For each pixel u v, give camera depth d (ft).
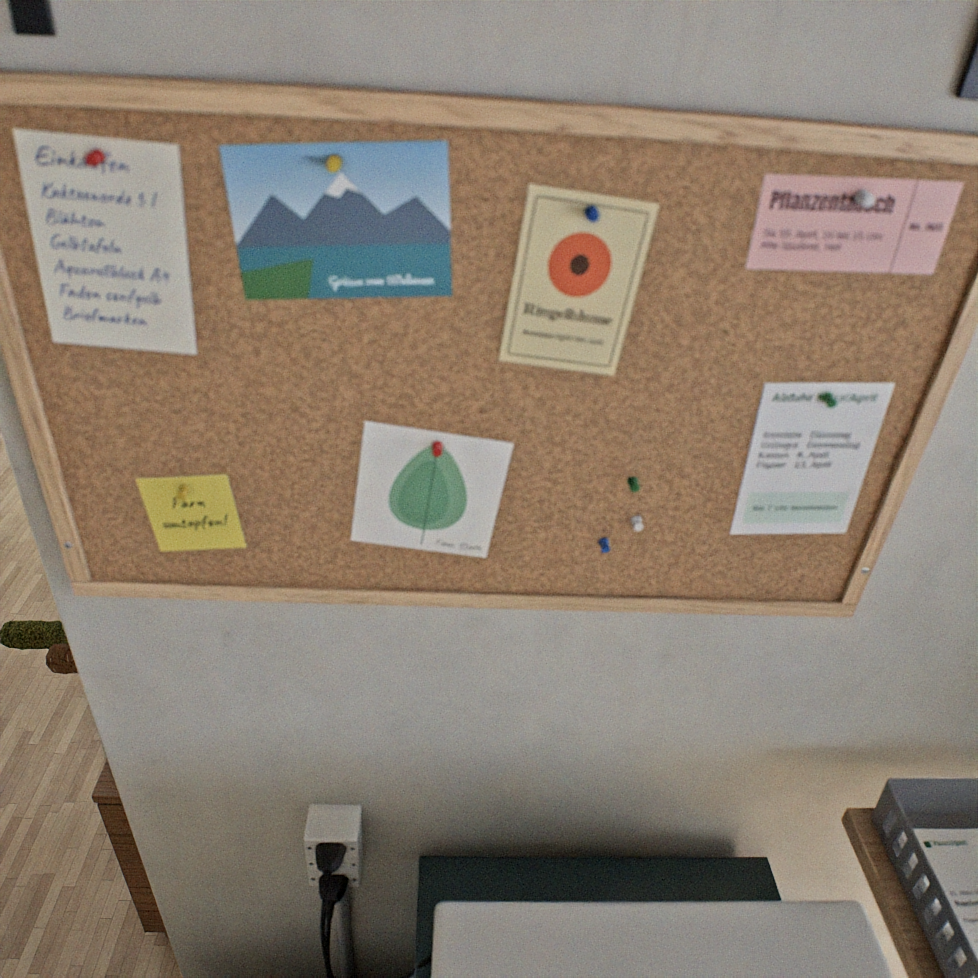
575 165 1.710
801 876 3.436
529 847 3.237
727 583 2.404
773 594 2.435
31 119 1.623
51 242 1.765
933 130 1.697
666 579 2.387
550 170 1.715
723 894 3.064
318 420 2.047
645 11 1.579
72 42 1.577
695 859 3.181
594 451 2.124
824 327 1.939
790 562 2.364
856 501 2.243
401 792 3.003
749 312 1.912
